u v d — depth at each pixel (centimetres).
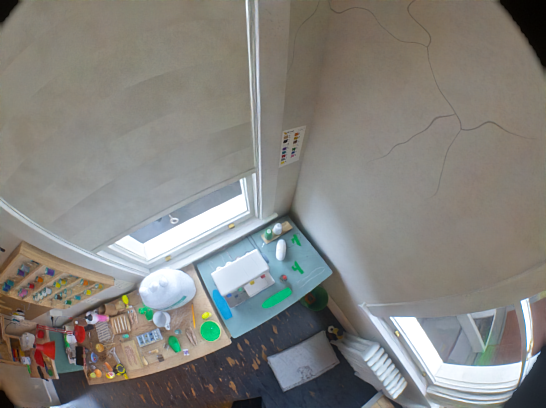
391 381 49.8
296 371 101.6
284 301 85.1
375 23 19.2
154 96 28.0
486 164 14.1
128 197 42.9
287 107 51.9
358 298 88.9
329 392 84.7
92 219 38.1
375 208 54.7
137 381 82.2
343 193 68.3
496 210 13.5
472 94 11.0
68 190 26.9
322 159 70.6
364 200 58.5
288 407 78.9
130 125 29.3
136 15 12.0
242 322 78.3
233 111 43.1
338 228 82.8
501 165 10.3
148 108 29.2
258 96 42.0
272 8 21.0
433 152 26.9
